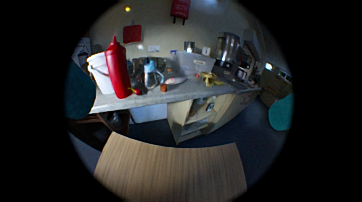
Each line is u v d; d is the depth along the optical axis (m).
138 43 0.450
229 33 0.387
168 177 0.122
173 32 0.492
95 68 0.131
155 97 0.251
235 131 1.061
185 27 0.481
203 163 0.164
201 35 0.579
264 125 1.097
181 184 0.105
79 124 0.308
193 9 0.335
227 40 0.445
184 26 0.471
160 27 0.420
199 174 0.132
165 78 0.422
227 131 1.074
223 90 0.397
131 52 0.475
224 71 0.604
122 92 0.203
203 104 0.744
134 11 0.215
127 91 0.220
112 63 0.133
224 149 0.201
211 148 0.210
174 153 0.193
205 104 0.748
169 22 0.407
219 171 0.131
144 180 0.099
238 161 0.144
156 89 0.297
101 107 0.165
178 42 0.579
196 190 0.086
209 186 0.092
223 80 0.611
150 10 0.263
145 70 0.251
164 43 0.543
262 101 2.726
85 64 0.165
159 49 0.561
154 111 1.051
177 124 0.659
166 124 1.137
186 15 0.358
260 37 0.703
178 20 0.411
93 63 0.115
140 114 0.980
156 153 0.183
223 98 0.565
